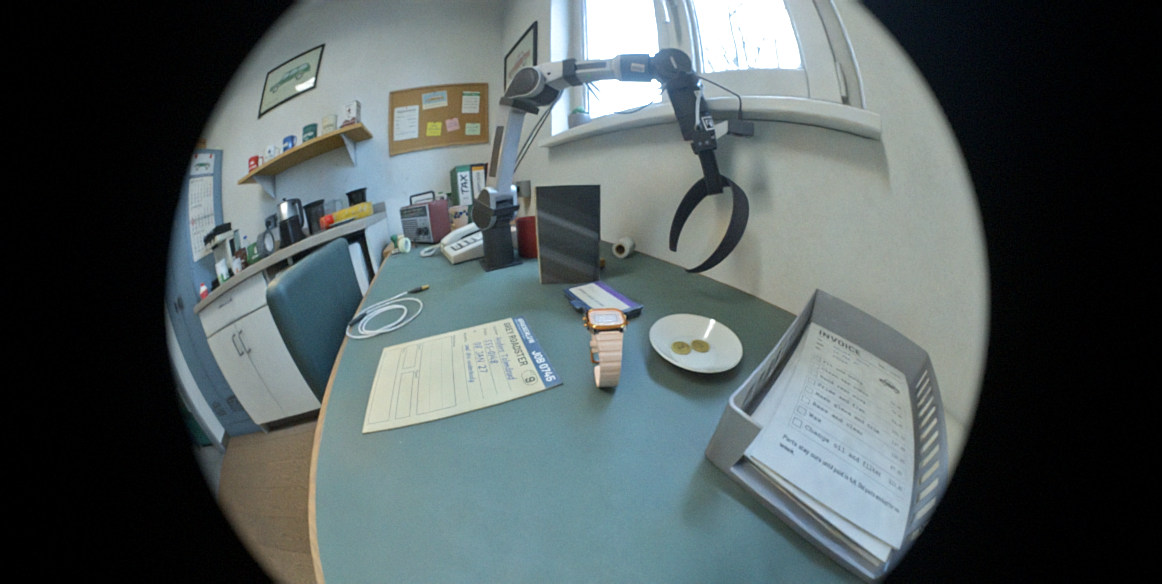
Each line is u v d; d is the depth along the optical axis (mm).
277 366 561
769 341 277
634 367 255
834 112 144
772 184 320
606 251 648
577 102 815
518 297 410
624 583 79
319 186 797
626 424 191
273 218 618
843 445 106
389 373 233
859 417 120
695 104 271
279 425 607
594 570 89
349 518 82
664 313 355
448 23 731
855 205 199
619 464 158
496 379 238
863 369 171
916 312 123
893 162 105
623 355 274
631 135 552
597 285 413
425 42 742
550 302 392
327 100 578
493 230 505
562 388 231
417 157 1101
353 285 444
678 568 83
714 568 76
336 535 63
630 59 263
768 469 120
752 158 333
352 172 902
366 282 802
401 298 419
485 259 580
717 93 383
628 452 167
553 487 143
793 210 302
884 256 172
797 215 299
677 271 513
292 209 564
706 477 139
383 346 280
